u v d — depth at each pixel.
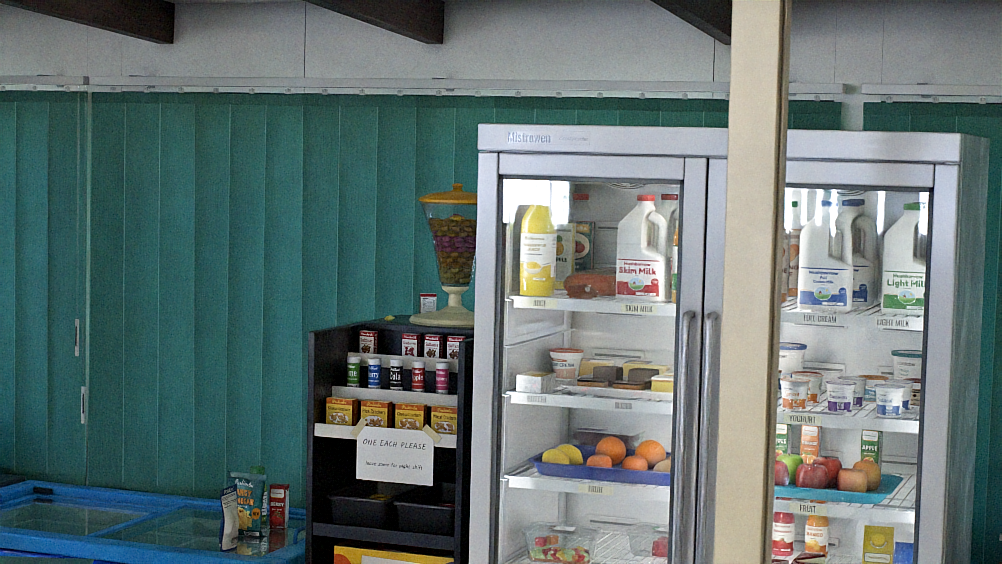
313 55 5.105
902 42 4.528
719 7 4.402
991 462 4.423
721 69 4.695
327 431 4.332
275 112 5.057
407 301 4.976
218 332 5.185
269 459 5.131
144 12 5.100
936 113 4.429
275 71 5.150
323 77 5.098
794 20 4.620
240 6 5.177
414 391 4.370
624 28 4.780
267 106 5.055
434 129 4.900
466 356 4.196
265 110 5.056
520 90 4.893
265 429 5.125
